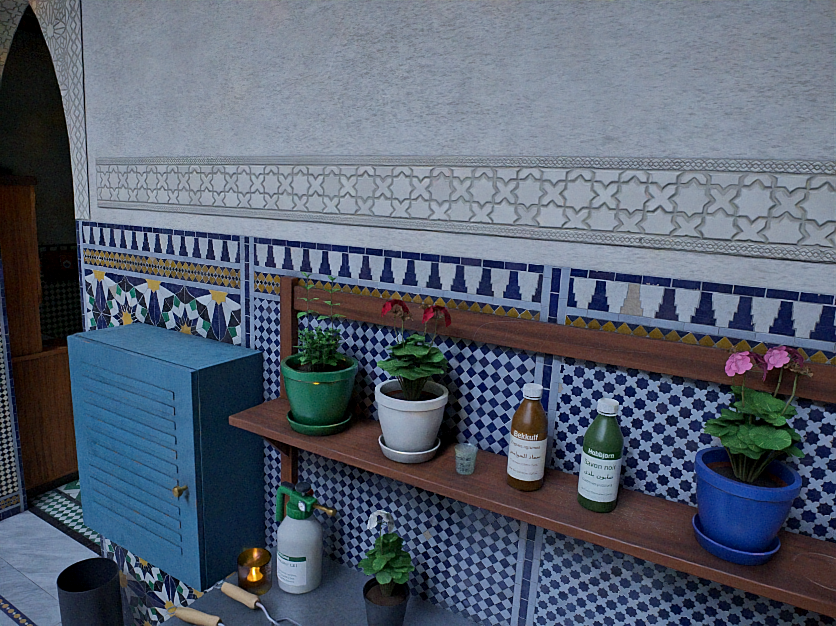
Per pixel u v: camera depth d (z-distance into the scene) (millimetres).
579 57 1037
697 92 949
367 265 1341
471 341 1232
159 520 1525
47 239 4723
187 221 1645
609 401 1003
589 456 1003
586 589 1179
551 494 1071
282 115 1410
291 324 1456
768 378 938
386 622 1256
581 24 1026
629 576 1128
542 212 1112
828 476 928
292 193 1425
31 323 3149
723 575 851
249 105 1460
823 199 878
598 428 996
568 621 1211
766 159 913
